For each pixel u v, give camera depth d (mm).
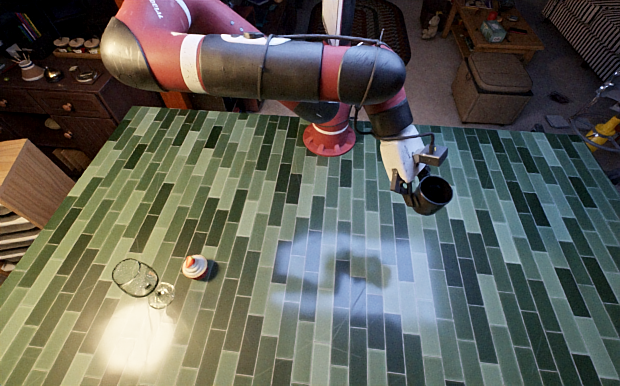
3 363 701
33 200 1215
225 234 901
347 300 779
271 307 771
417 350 707
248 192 996
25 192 1182
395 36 3473
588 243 869
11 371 691
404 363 691
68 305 780
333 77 416
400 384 667
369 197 978
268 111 2675
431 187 674
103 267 842
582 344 711
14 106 1589
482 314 754
